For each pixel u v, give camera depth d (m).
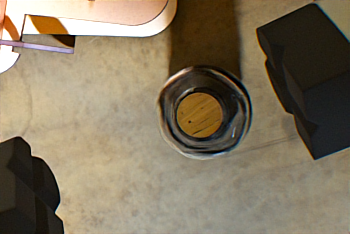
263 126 0.234
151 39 0.259
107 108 0.270
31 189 0.085
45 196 0.088
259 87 0.234
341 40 0.058
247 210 0.237
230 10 0.240
